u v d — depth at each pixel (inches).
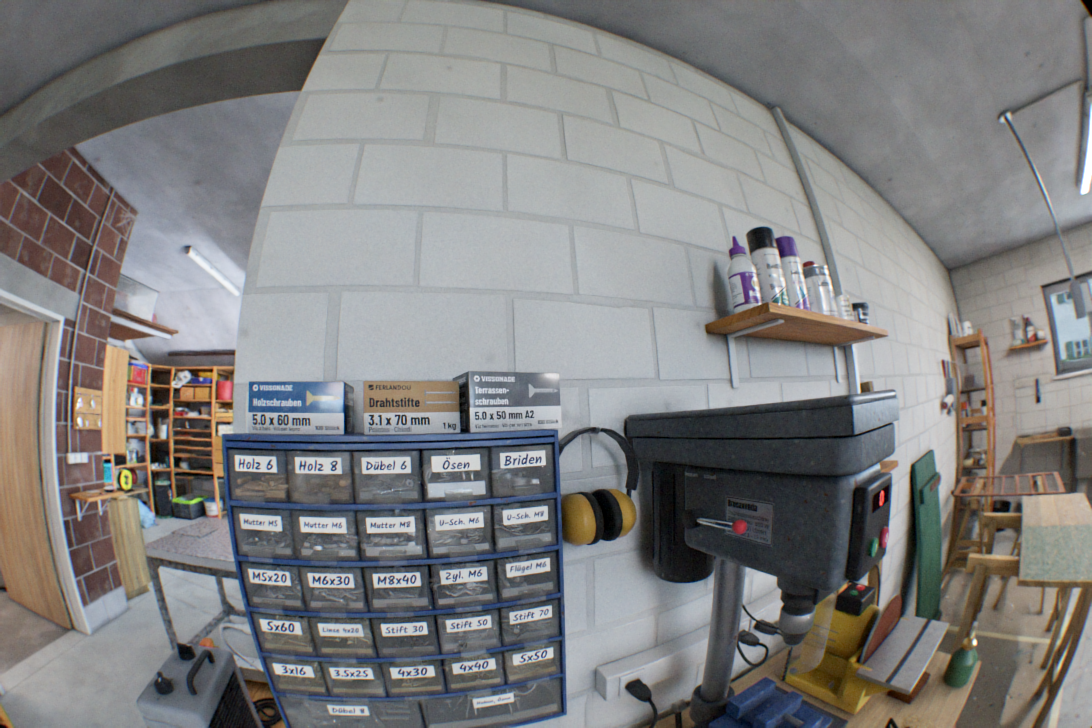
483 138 23.66
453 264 21.74
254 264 17.90
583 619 21.03
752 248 26.36
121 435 64.68
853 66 26.10
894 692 12.16
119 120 17.15
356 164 20.62
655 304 25.96
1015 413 53.40
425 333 20.69
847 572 9.26
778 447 12.29
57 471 34.71
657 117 29.94
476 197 22.82
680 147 30.06
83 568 35.42
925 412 46.53
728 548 14.93
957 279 77.20
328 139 20.16
